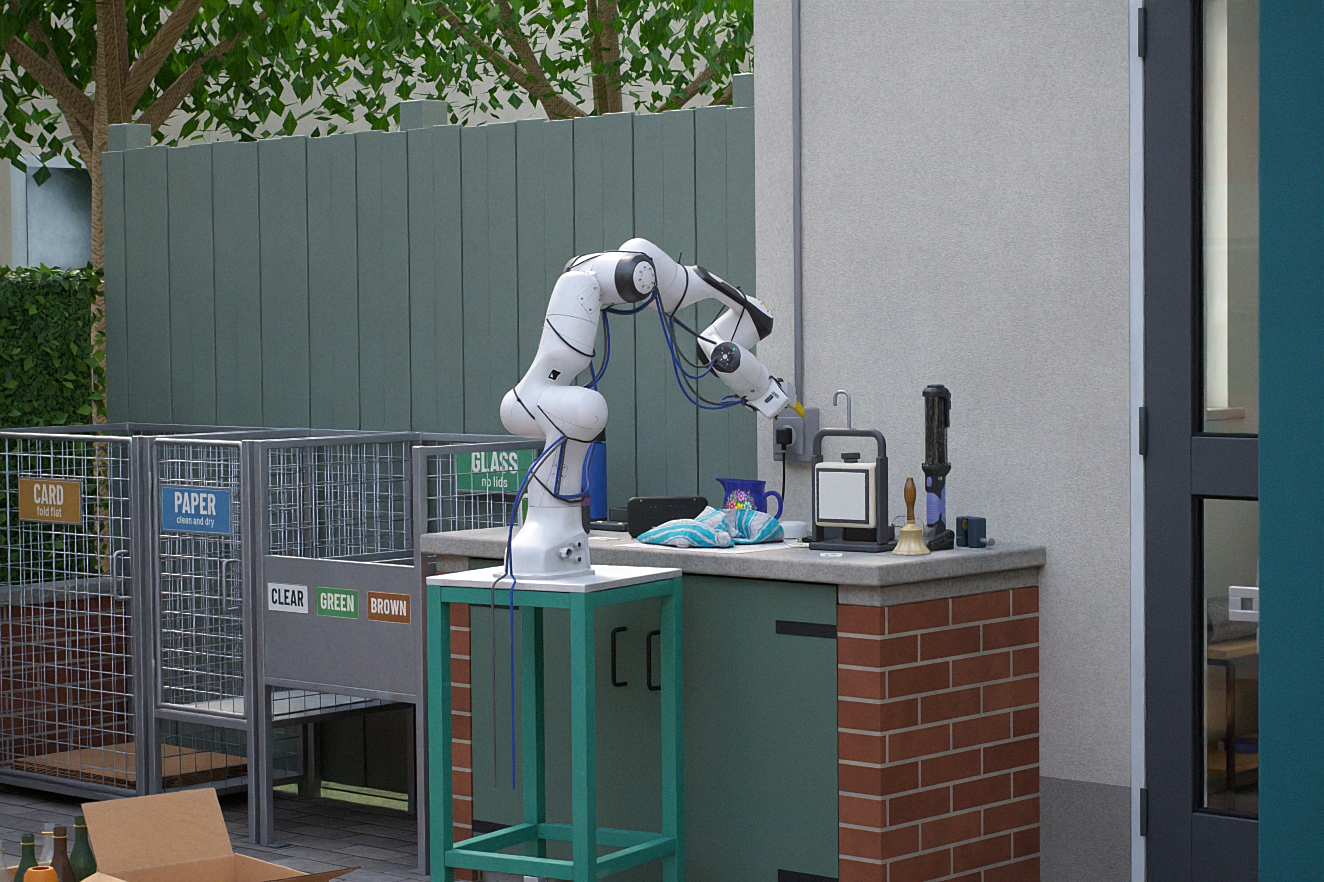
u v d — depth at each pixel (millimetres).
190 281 8150
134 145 8368
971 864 6063
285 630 7045
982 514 6316
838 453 6581
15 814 7623
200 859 5620
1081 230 6112
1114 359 6069
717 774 6127
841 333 6561
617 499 7063
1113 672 6103
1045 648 6218
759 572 5982
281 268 7883
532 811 6245
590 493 6885
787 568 5931
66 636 7660
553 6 17147
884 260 6469
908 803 5898
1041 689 6229
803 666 5955
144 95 13782
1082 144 6101
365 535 7643
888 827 5851
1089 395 6115
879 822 5834
